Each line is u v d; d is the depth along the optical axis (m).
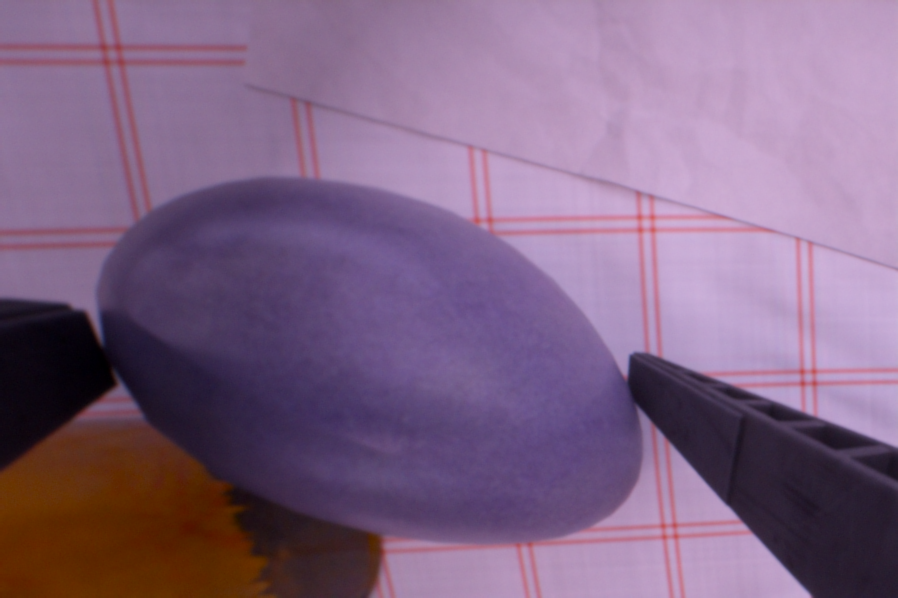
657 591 0.109
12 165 0.072
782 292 0.102
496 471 0.055
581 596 0.106
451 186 0.087
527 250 0.092
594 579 0.106
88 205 0.075
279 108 0.079
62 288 0.076
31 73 0.070
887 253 0.104
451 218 0.057
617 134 0.089
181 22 0.073
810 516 0.051
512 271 0.059
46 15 0.069
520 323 0.057
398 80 0.081
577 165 0.090
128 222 0.077
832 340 0.106
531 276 0.063
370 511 0.050
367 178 0.084
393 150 0.084
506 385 0.054
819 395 0.108
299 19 0.076
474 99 0.084
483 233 0.060
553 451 0.060
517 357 0.055
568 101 0.088
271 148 0.080
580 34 0.086
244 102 0.077
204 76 0.075
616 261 0.095
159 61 0.074
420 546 0.097
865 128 0.099
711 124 0.093
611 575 0.106
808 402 0.108
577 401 0.063
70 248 0.076
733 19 0.090
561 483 0.062
